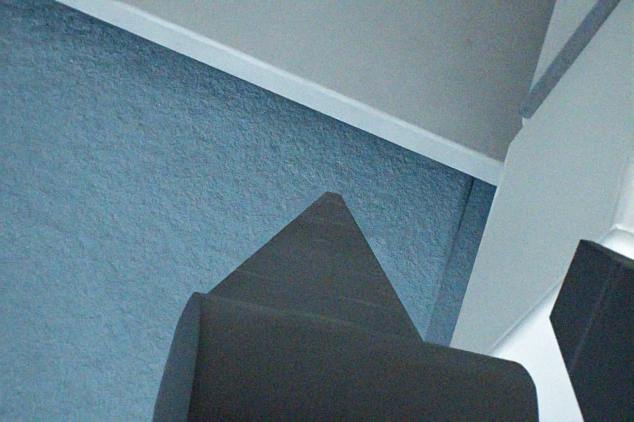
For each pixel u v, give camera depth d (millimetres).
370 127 527
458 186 547
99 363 481
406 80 528
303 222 131
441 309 524
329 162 538
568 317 155
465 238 540
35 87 521
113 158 516
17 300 484
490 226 452
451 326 522
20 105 516
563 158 392
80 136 517
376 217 532
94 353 482
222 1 523
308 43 524
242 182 525
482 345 395
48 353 479
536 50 549
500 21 551
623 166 331
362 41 531
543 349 366
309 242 124
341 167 538
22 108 516
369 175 540
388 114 519
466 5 550
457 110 527
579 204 355
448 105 527
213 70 543
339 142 543
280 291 107
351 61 525
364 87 522
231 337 75
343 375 76
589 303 152
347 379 76
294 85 520
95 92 526
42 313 484
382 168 542
